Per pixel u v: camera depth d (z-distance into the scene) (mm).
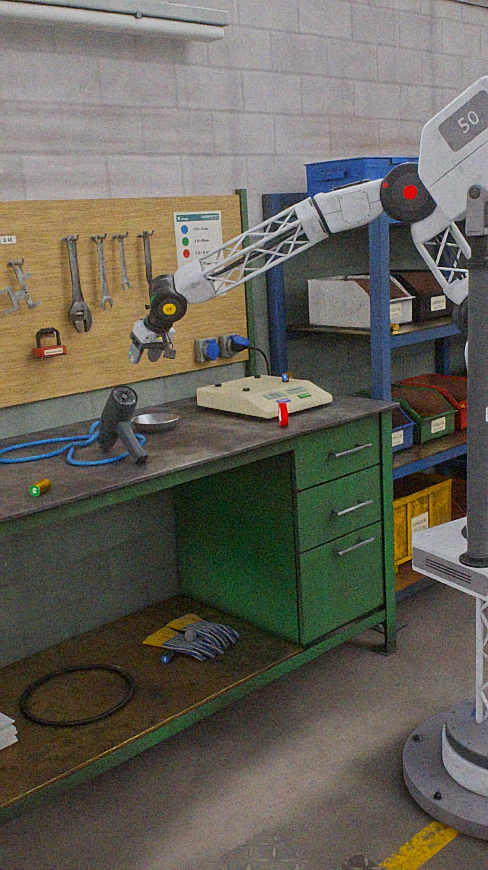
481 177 1805
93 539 2938
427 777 2303
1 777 2179
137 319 2901
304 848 2135
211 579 3040
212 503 2943
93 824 2262
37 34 2549
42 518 2030
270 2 3130
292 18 3211
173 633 2856
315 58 3319
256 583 2856
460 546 2141
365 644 3122
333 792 2337
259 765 2469
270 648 2752
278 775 2421
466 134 1799
